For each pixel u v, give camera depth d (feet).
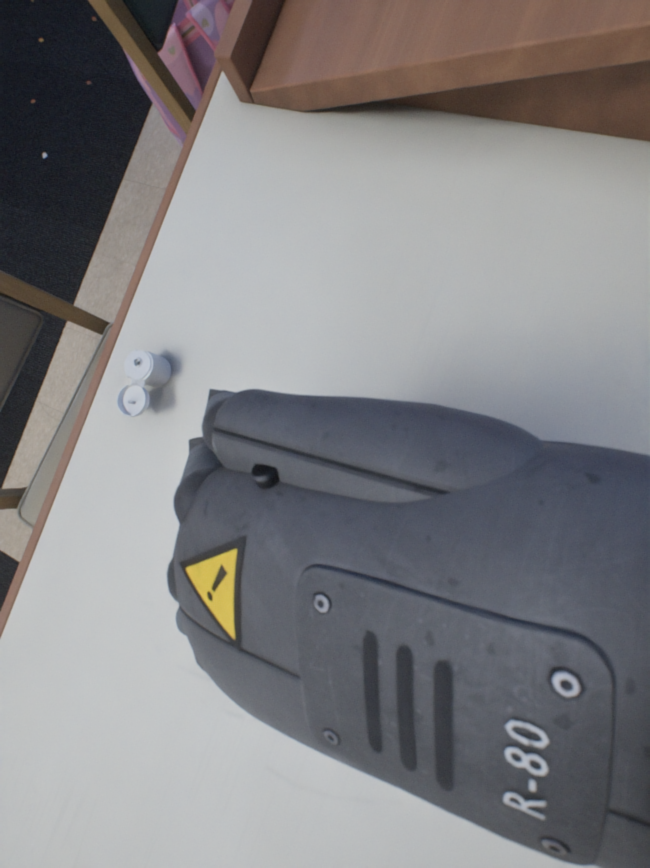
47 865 0.936
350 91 0.862
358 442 0.184
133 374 0.917
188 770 0.878
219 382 0.956
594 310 0.779
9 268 4.457
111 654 0.951
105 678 0.949
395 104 0.920
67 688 0.970
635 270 0.769
